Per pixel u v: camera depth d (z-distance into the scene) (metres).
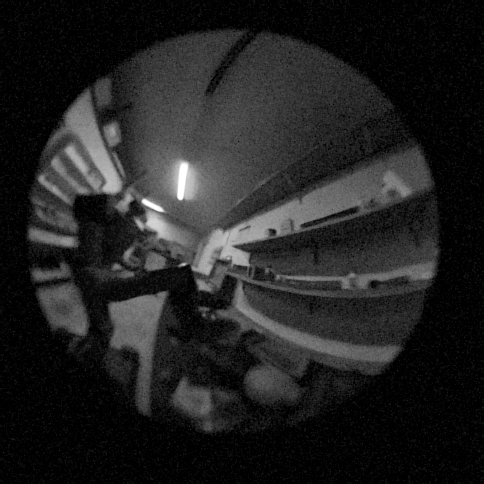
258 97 0.282
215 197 1.954
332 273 0.295
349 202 0.297
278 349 0.212
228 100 0.352
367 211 0.119
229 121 0.589
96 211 0.092
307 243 0.462
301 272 0.461
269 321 0.429
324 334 0.144
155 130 0.597
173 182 1.716
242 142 0.820
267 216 1.030
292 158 0.808
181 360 0.099
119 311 0.400
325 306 0.237
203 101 0.353
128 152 0.819
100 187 0.469
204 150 0.995
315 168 0.481
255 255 0.914
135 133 0.511
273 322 0.404
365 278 0.128
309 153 0.404
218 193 1.817
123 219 0.232
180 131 0.699
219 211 2.436
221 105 0.409
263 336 0.331
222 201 2.027
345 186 0.325
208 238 3.210
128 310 0.540
